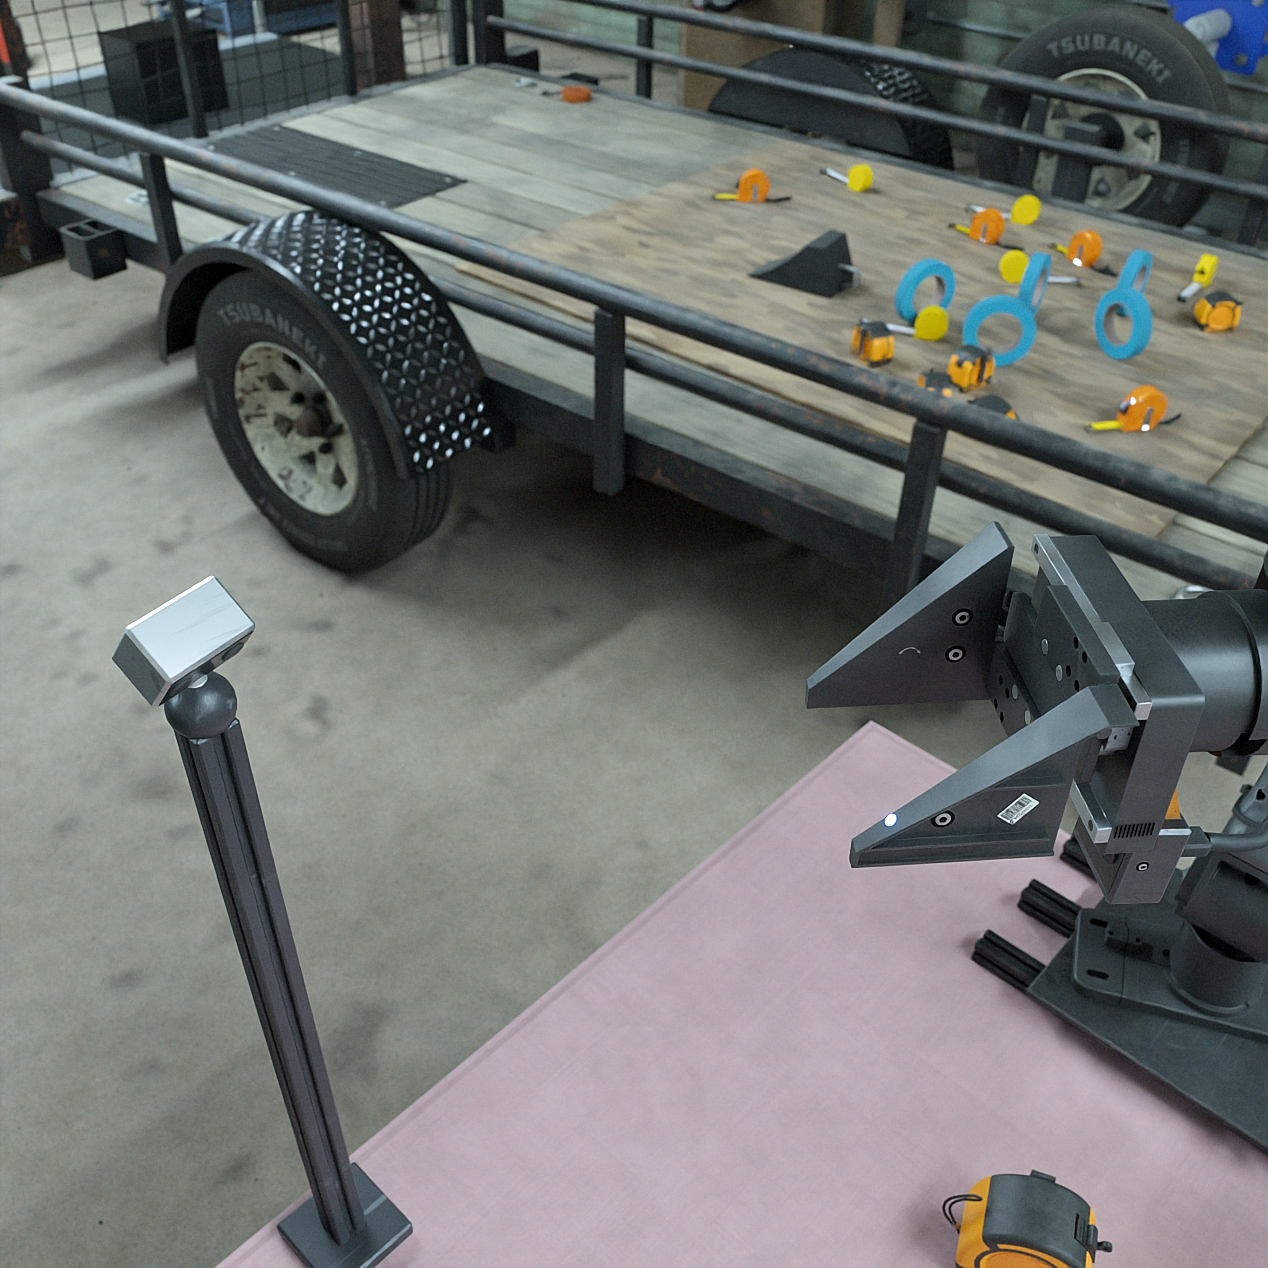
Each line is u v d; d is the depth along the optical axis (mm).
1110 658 397
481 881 1896
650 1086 843
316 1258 735
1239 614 430
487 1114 824
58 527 2631
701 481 2016
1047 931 953
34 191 2934
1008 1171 799
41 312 3484
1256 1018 850
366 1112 1591
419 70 5587
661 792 2053
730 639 2375
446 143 3276
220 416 2479
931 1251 757
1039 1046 872
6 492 2737
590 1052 863
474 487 2786
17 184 2895
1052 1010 870
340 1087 1618
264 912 559
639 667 2304
